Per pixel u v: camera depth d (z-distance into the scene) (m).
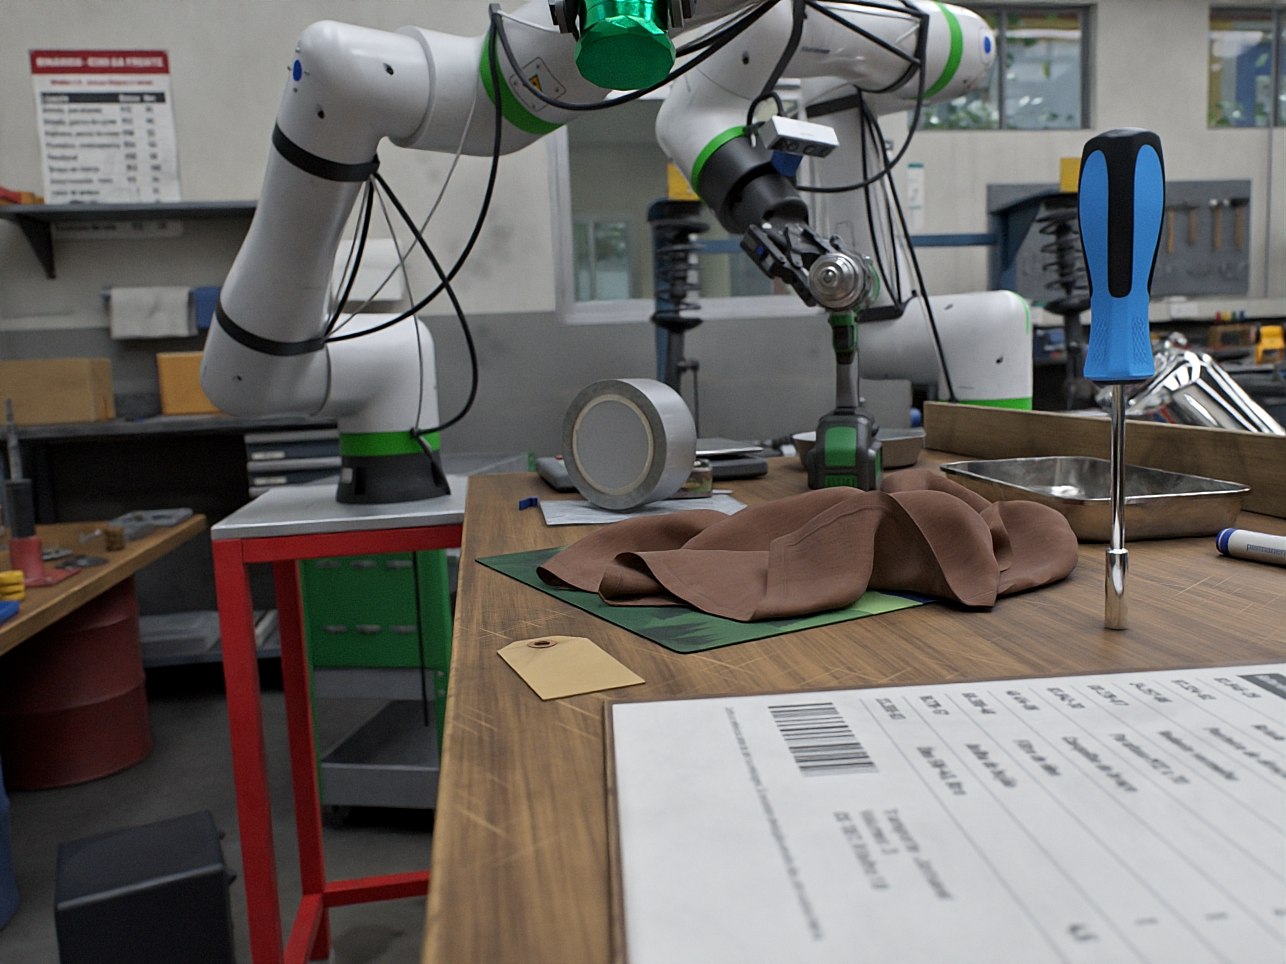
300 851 1.643
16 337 3.383
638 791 0.323
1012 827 0.289
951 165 6.645
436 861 0.292
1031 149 6.721
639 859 0.280
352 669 2.259
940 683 0.414
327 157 1.070
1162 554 0.648
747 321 3.771
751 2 0.914
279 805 2.480
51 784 2.633
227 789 2.588
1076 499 0.679
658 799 0.317
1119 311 0.464
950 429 1.271
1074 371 3.031
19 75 3.300
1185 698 0.383
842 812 0.302
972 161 6.665
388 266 3.351
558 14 0.638
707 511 0.677
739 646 0.488
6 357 3.385
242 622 1.258
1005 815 0.296
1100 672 0.419
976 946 0.233
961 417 1.240
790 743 0.357
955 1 6.534
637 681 0.440
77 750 2.651
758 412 3.816
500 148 1.171
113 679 2.712
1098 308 0.472
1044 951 0.230
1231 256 7.013
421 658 1.709
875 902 0.253
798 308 3.813
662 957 0.234
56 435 3.008
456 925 0.258
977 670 0.438
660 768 0.340
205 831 1.780
